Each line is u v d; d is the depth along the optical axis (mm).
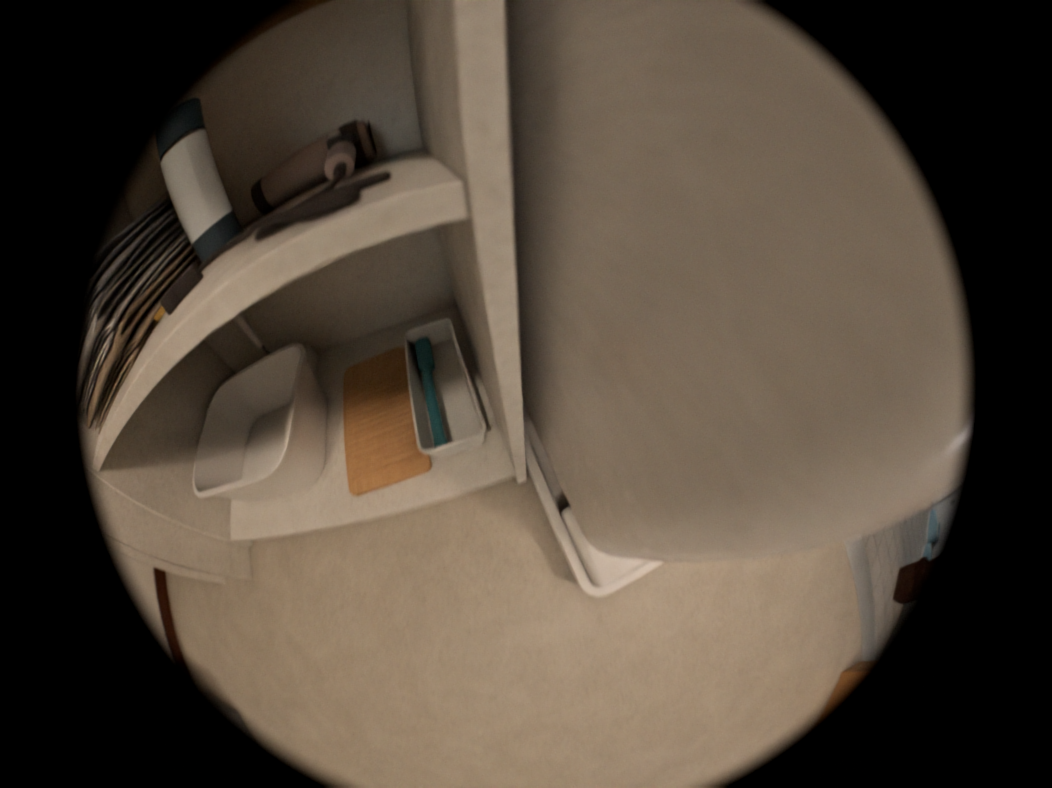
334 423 411
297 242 65
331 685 160
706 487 62
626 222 62
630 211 59
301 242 66
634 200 55
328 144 148
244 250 83
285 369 383
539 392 228
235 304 64
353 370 469
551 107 63
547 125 71
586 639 265
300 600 258
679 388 66
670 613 273
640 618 276
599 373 111
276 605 234
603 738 134
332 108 174
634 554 143
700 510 67
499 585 322
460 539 364
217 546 203
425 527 373
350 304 469
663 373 71
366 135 200
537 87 61
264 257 60
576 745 129
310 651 196
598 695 198
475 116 54
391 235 82
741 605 249
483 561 344
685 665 206
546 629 279
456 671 230
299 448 291
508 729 160
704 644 223
